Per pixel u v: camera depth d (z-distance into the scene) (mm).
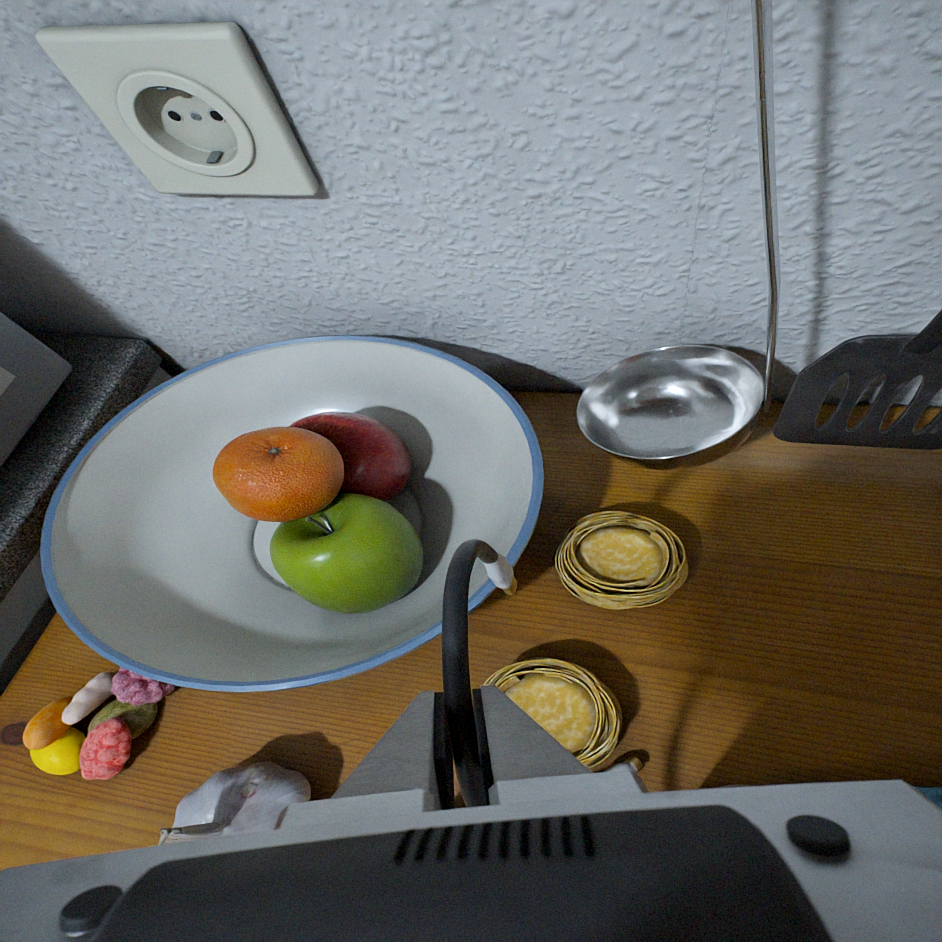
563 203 345
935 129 287
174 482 458
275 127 327
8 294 521
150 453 452
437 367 430
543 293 406
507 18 275
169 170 364
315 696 406
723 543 412
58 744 403
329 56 302
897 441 395
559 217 353
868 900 85
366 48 295
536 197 345
